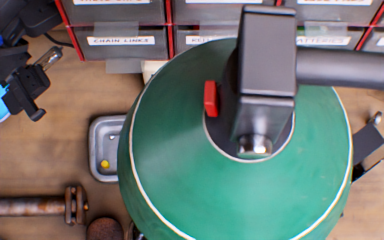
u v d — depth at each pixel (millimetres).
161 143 352
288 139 327
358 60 249
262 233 349
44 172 946
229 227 347
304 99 344
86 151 954
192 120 335
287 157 329
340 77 249
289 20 250
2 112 929
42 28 678
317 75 249
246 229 347
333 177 357
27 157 952
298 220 352
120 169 408
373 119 925
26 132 963
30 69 717
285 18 250
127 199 405
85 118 968
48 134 962
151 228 387
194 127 333
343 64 248
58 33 1007
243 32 249
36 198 911
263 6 252
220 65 352
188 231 357
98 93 979
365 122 963
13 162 950
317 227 366
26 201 906
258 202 337
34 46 1001
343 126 369
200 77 350
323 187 353
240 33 253
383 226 920
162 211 360
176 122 345
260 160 324
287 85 242
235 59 268
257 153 281
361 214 925
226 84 267
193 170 338
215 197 338
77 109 972
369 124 831
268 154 282
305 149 336
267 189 334
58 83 984
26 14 668
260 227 347
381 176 940
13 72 723
